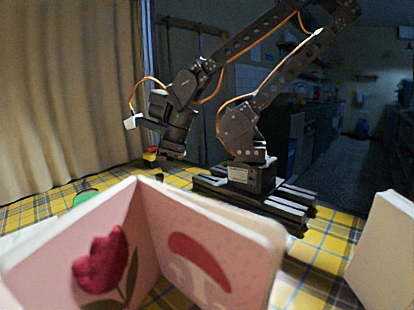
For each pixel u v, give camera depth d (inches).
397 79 123.69
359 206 64.79
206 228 6.51
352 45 142.91
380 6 85.32
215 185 19.67
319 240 13.42
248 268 5.62
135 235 9.26
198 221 6.72
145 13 27.01
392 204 6.76
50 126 22.62
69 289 5.46
